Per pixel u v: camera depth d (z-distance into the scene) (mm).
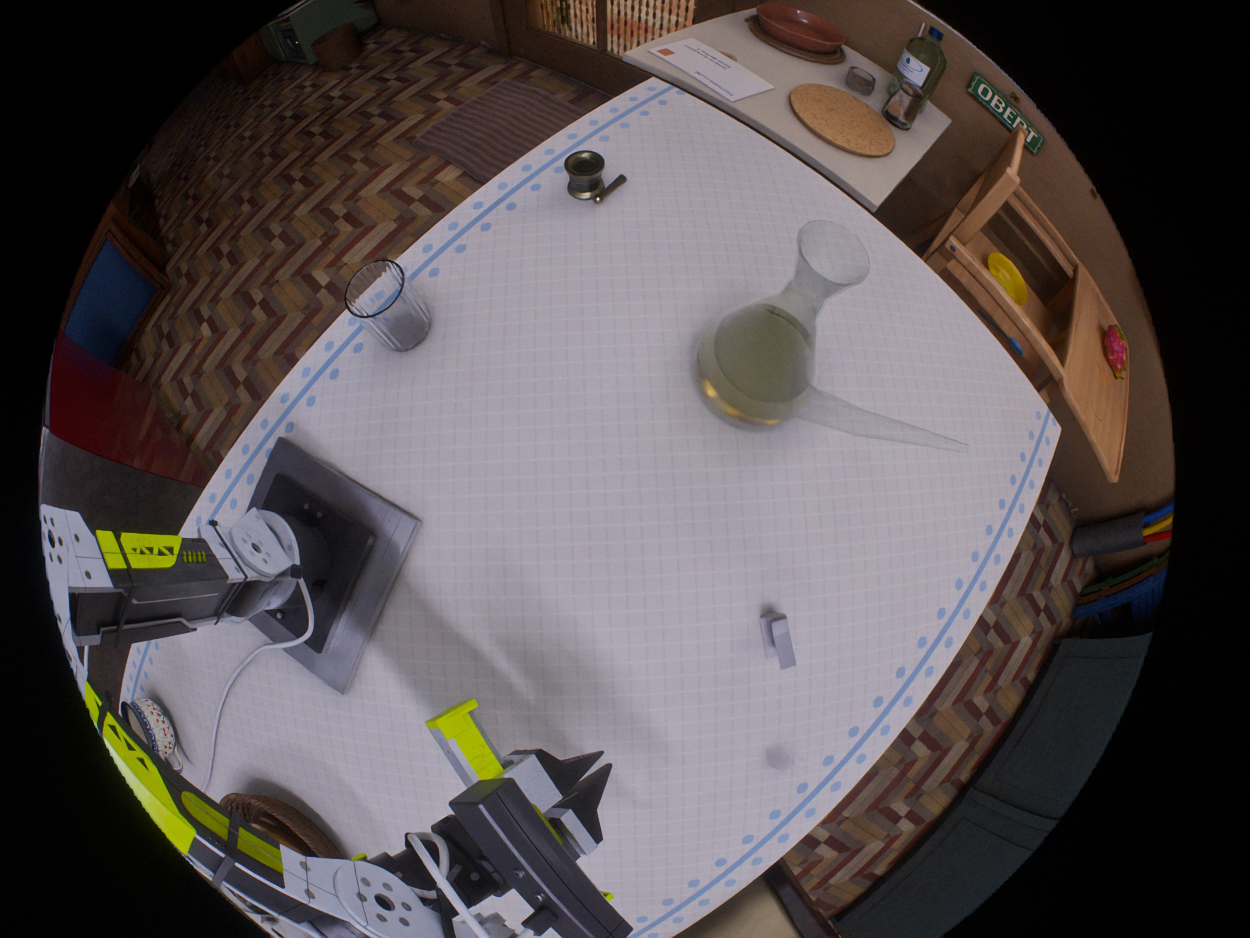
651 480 516
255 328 1367
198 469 1158
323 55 1462
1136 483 805
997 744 1116
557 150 587
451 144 1462
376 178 1453
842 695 477
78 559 133
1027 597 1207
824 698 477
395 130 1497
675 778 466
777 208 570
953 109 659
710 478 515
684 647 489
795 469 516
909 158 633
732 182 576
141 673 472
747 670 484
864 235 565
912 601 492
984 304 755
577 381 532
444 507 513
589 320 544
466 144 1459
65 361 578
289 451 509
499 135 1464
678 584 499
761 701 479
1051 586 1208
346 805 456
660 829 456
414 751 471
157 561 218
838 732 470
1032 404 529
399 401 531
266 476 505
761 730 473
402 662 487
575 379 533
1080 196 470
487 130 1468
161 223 1511
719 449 520
